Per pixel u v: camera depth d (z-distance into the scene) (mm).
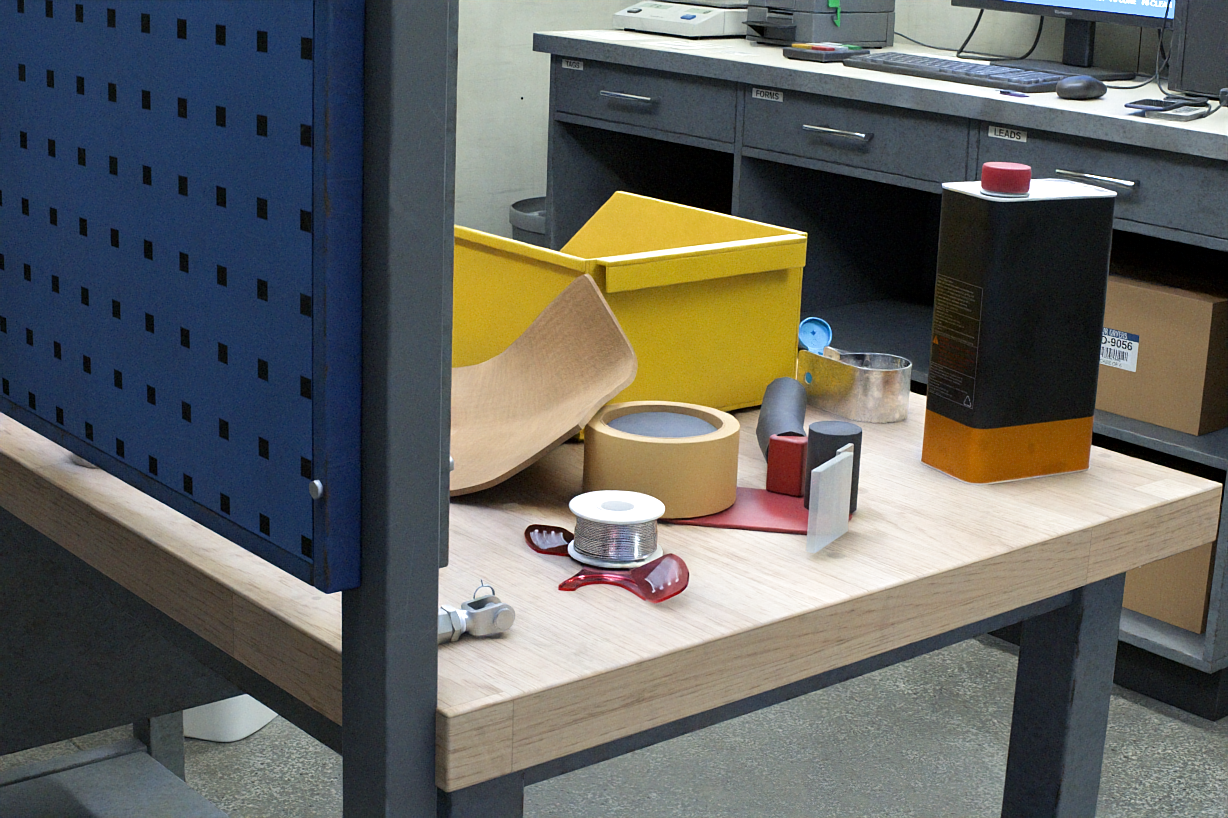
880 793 2883
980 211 1277
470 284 1443
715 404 1448
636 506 1147
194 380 980
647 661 1011
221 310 948
